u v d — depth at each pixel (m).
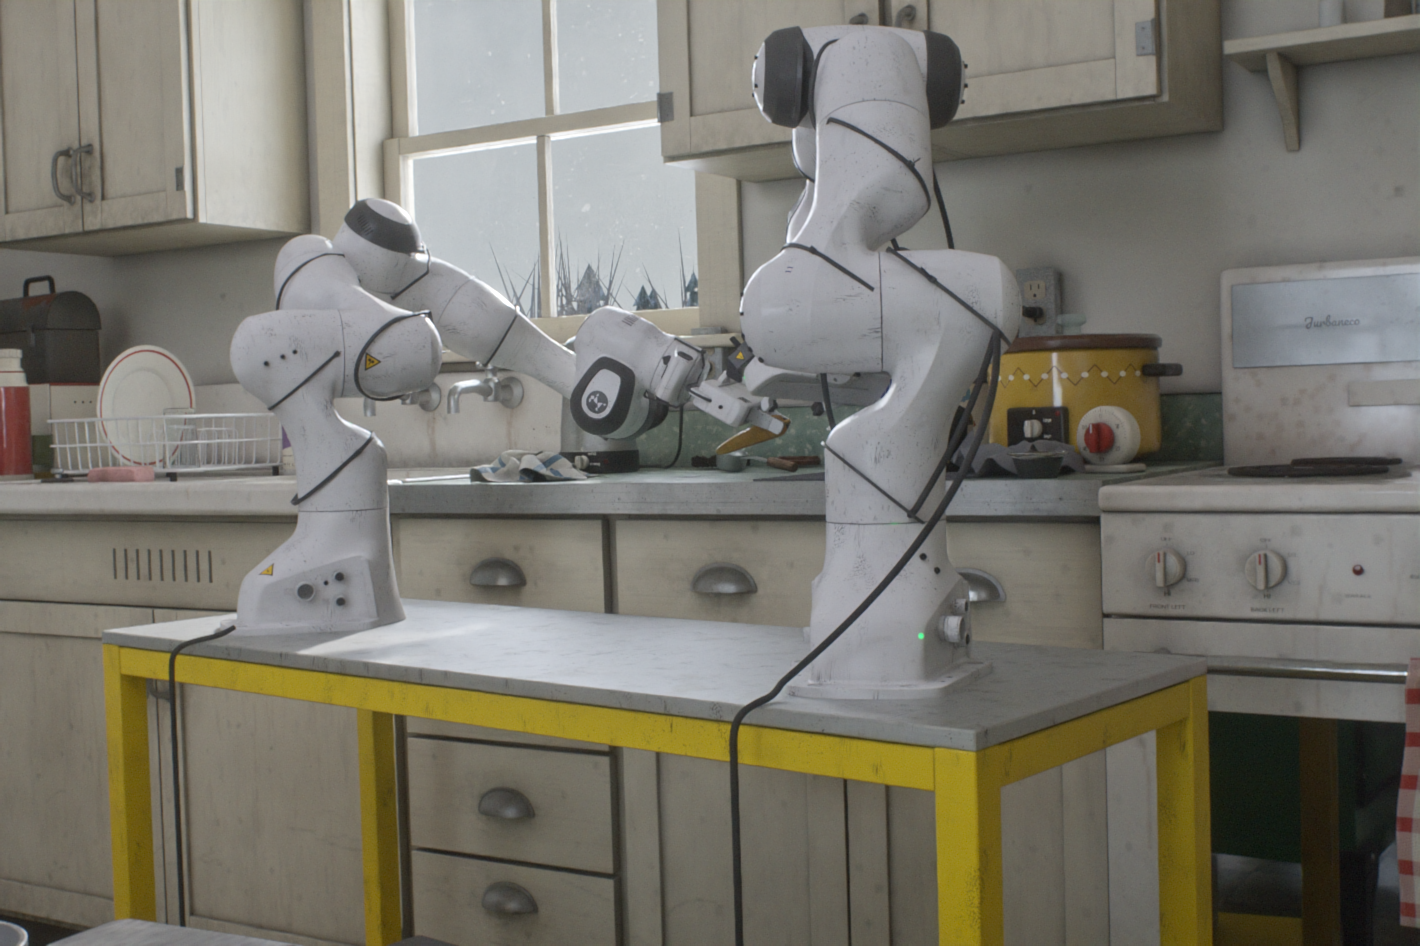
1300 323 2.340
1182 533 1.867
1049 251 2.612
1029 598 2.022
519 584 2.421
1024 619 2.026
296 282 2.124
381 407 3.295
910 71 1.585
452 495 2.443
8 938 0.944
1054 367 2.282
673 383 2.262
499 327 2.368
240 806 2.755
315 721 2.658
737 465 2.589
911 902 2.129
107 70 3.262
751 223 2.886
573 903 2.398
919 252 1.507
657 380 2.316
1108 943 1.988
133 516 2.881
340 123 3.345
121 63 3.240
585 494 2.319
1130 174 2.540
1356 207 2.374
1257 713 1.830
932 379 1.478
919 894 2.123
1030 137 2.474
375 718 2.321
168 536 2.834
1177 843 1.549
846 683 1.416
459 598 2.484
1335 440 2.325
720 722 1.406
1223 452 2.416
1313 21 2.393
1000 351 1.432
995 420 2.366
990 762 1.258
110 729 2.040
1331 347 2.320
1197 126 2.418
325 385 2.002
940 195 1.827
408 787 2.579
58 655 2.981
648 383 2.327
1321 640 1.790
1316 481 1.858
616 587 2.361
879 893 2.143
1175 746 1.546
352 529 2.009
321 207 3.380
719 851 2.275
